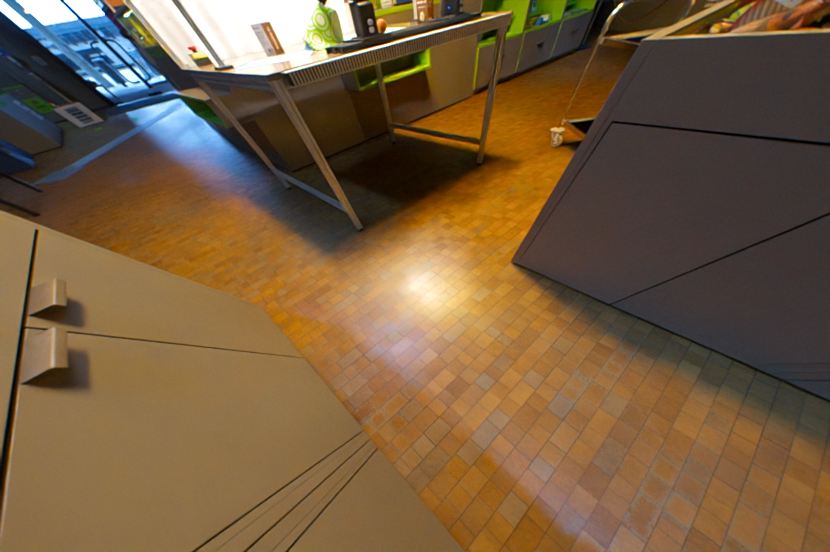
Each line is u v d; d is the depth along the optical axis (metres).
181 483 0.280
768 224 0.451
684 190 0.491
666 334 0.835
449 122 2.425
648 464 0.630
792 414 0.658
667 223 0.561
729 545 0.530
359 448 0.640
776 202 0.422
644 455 0.642
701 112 0.396
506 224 1.313
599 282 0.855
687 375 0.748
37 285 0.367
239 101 1.548
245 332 0.757
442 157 1.937
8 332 0.290
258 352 0.701
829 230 0.408
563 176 0.633
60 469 0.222
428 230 1.363
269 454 0.406
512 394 0.775
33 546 0.178
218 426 0.383
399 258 1.246
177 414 0.352
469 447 0.700
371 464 0.602
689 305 0.696
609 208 0.621
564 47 3.359
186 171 2.458
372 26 0.758
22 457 0.212
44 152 3.798
